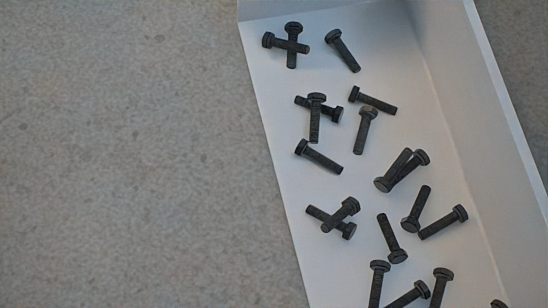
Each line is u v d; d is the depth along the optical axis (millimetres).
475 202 608
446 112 631
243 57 650
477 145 589
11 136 614
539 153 632
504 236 572
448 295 583
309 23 662
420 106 639
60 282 575
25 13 655
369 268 588
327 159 610
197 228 595
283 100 635
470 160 604
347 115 633
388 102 639
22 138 614
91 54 644
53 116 622
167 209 599
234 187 608
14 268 577
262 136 625
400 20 668
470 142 599
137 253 585
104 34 651
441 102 637
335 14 667
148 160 613
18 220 590
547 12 681
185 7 665
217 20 662
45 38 647
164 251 587
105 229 591
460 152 619
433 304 573
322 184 610
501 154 557
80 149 613
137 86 635
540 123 642
